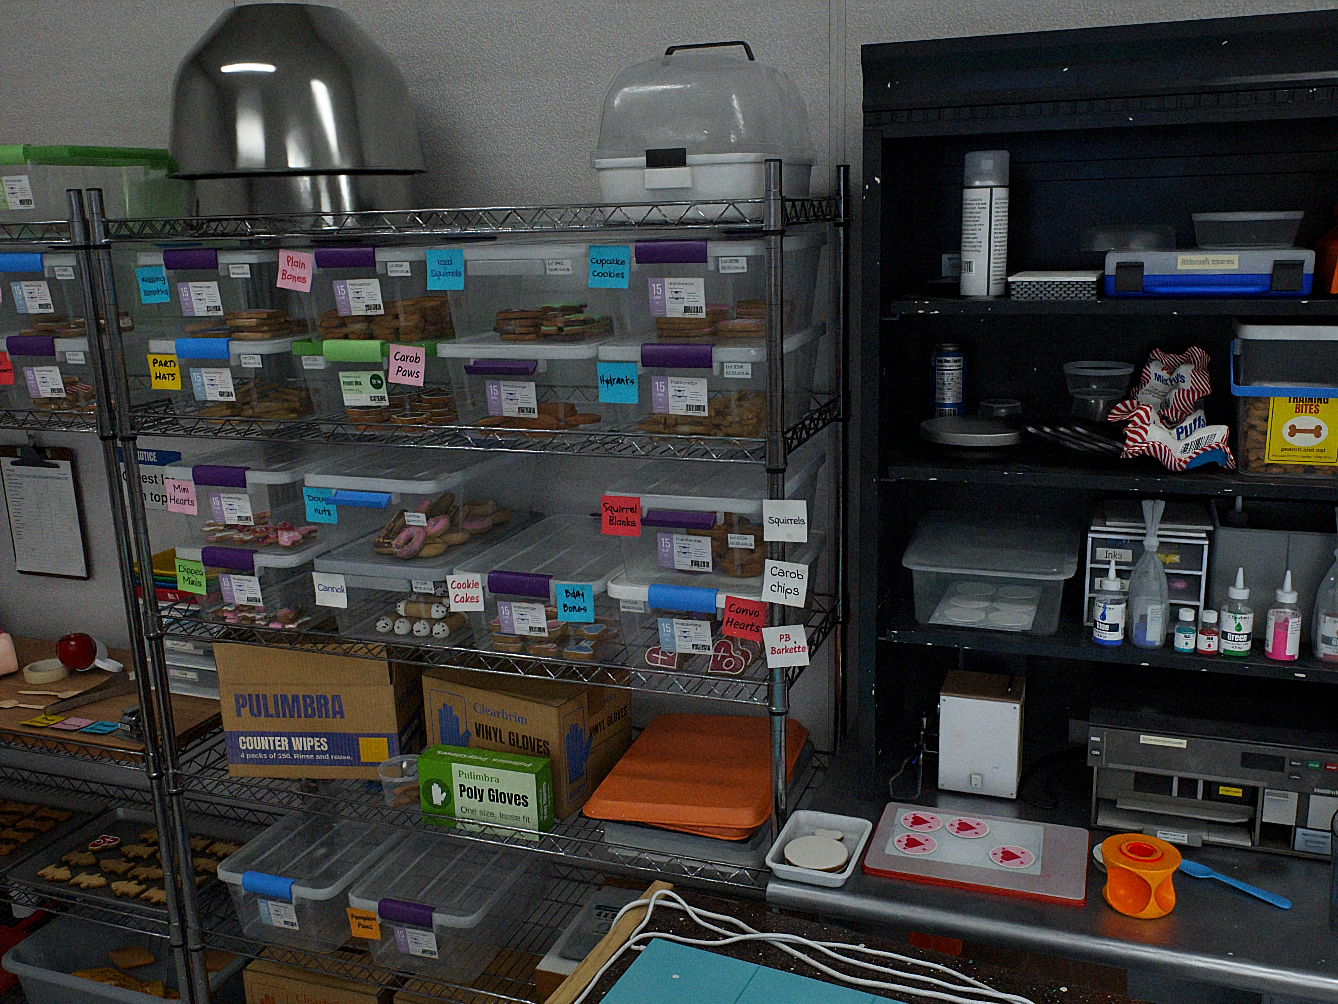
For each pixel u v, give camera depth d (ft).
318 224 6.558
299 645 7.370
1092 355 6.495
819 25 6.682
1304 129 5.914
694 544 6.080
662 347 5.829
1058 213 6.391
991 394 6.726
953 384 6.440
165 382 7.000
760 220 5.508
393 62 6.925
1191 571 5.952
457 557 6.883
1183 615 5.759
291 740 7.565
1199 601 5.978
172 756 7.551
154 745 7.596
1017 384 6.665
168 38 8.167
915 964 5.233
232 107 6.384
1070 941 5.216
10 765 10.403
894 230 6.162
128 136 8.465
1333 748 5.598
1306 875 5.605
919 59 5.437
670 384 5.917
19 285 7.221
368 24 7.629
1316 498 5.389
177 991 8.915
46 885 8.412
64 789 10.074
